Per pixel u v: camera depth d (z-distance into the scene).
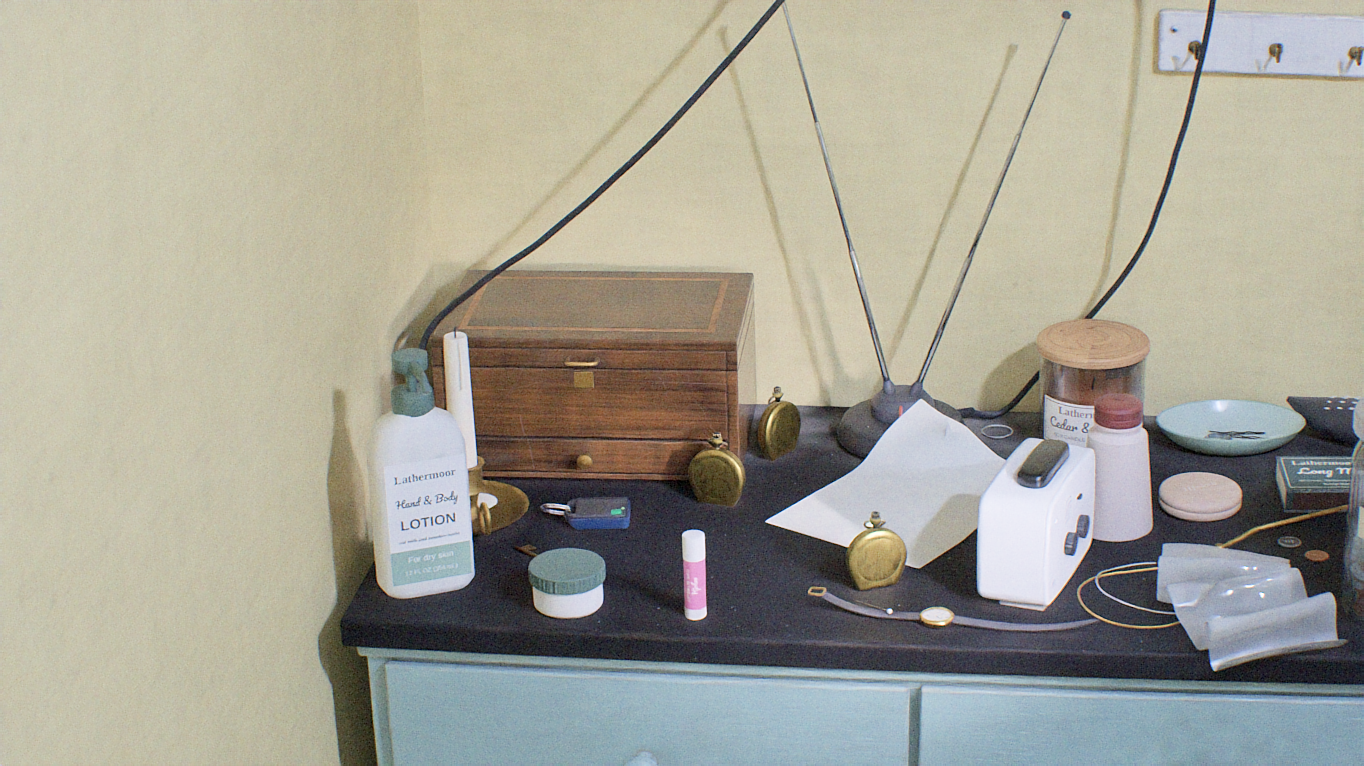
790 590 2.046
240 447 1.850
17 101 1.426
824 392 2.391
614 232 2.362
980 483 2.214
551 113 2.328
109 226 1.578
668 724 2.017
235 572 1.845
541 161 2.347
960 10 2.240
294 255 1.966
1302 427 2.245
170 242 1.690
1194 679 1.935
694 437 2.209
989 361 2.357
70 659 1.531
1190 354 2.326
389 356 2.253
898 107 2.280
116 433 1.601
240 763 1.863
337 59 2.061
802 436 2.316
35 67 1.450
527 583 2.070
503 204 2.367
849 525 2.148
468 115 2.340
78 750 1.545
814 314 2.364
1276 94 2.226
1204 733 1.955
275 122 1.906
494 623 2.009
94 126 1.546
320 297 2.039
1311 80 2.216
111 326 1.588
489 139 2.346
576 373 2.197
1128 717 1.959
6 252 1.420
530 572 2.015
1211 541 2.098
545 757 2.045
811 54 2.274
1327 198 2.253
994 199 2.205
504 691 2.027
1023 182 2.289
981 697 1.970
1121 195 2.281
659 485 2.231
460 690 2.033
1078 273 2.313
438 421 2.012
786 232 2.339
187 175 1.718
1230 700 1.942
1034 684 1.965
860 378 2.381
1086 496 2.046
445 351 2.123
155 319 1.666
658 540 2.134
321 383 2.049
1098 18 2.224
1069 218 2.296
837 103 2.287
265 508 1.912
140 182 1.629
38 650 1.480
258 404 1.889
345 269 2.107
